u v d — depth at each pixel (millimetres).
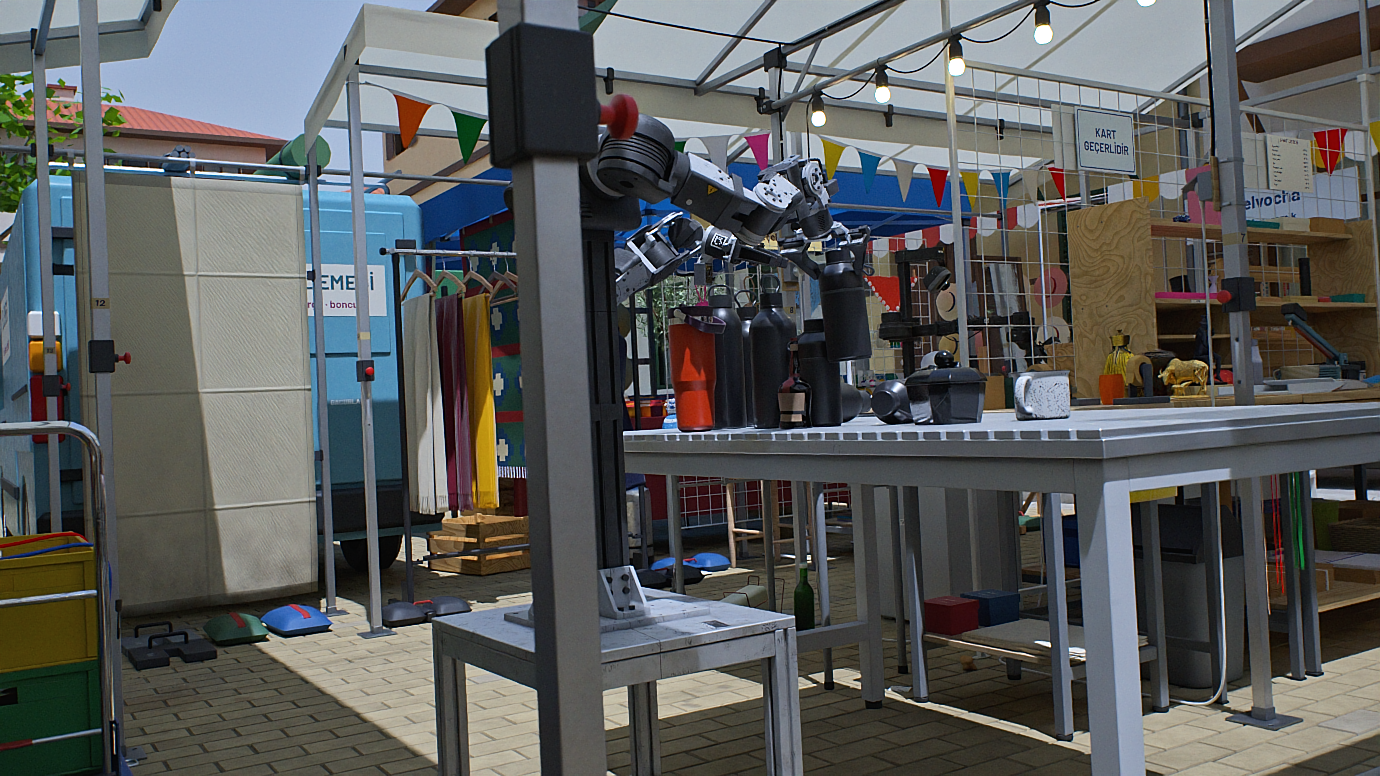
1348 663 3196
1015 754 2542
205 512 4623
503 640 1676
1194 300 3537
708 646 1665
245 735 3027
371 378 4370
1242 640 3082
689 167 1715
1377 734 2556
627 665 1589
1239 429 1469
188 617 4991
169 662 3975
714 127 5724
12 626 2174
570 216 727
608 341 1827
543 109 708
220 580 4641
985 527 3972
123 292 4488
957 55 3383
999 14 3247
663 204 8891
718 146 5303
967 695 3060
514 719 3046
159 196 4575
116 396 4459
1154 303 3433
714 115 4703
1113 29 4959
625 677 1586
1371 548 3733
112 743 2188
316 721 3147
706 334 2221
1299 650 3040
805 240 2035
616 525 1809
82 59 2872
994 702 2977
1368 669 3123
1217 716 2756
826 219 2000
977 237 11294
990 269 6719
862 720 2876
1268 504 4691
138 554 4477
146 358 4524
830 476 1785
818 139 6080
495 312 6458
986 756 2543
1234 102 2713
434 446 4737
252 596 4702
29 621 2189
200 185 4665
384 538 6043
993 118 5550
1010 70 3657
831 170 5656
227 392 4689
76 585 2234
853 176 6818
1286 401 3002
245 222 4755
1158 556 2820
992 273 6724
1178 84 5565
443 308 4908
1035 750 2564
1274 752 2468
